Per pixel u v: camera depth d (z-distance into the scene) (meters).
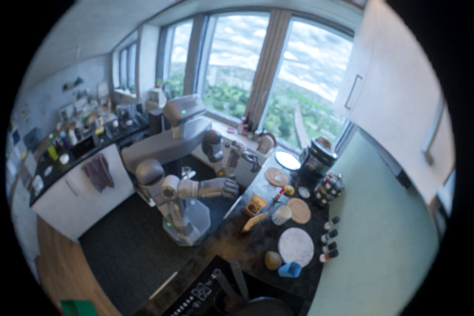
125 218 1.164
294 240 0.550
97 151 0.732
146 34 1.291
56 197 0.366
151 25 1.206
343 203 0.622
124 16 0.537
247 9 0.798
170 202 0.426
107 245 0.826
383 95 0.154
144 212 1.315
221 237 0.534
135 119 1.131
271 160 1.075
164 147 0.491
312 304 0.277
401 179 0.168
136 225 1.158
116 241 0.917
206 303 0.295
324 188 0.726
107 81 3.337
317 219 0.686
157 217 1.323
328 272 0.372
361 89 0.312
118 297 0.455
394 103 0.108
